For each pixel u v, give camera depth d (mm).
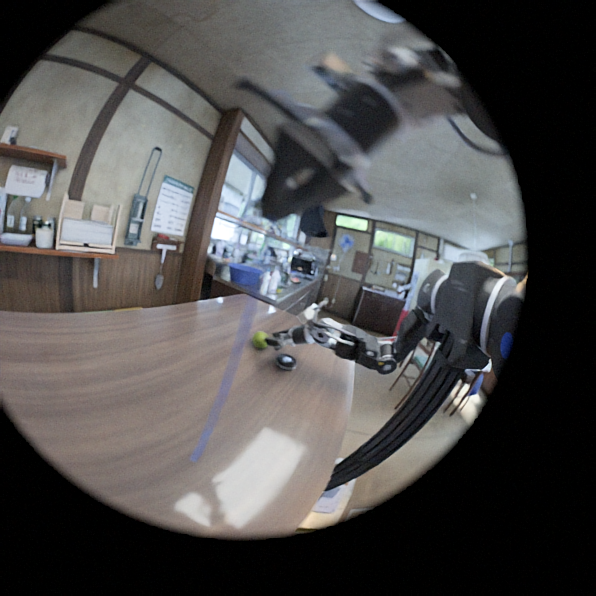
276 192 138
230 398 308
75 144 537
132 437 133
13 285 340
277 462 143
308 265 3016
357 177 129
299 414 272
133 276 1124
